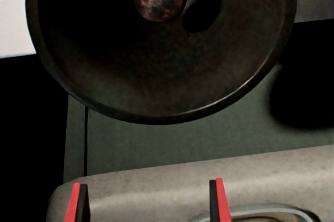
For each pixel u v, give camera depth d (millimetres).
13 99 1497
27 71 1469
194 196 594
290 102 711
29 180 1594
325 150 618
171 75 402
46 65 373
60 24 375
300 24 852
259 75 384
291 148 647
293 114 692
